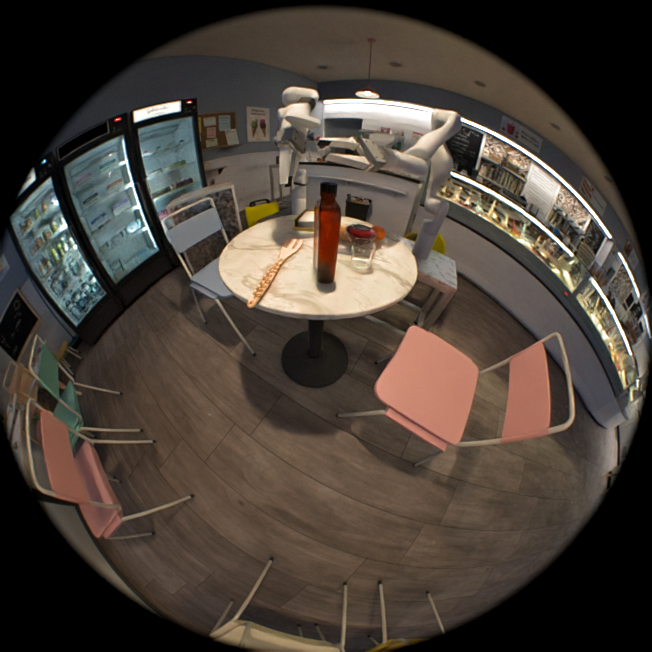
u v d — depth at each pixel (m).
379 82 1.127
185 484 0.594
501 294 1.478
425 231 0.702
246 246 0.516
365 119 2.159
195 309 1.340
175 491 0.549
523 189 1.427
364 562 0.395
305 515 0.590
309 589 0.268
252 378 1.027
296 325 1.276
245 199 2.639
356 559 0.413
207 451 0.740
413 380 0.566
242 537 0.467
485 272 1.523
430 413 0.494
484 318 1.437
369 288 0.406
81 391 0.698
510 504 0.401
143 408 0.805
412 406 0.511
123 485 0.432
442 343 0.662
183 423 0.810
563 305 0.815
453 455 0.743
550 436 0.604
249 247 0.511
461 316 1.423
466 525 0.428
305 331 1.231
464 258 1.646
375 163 0.316
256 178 2.519
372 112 1.948
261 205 1.932
